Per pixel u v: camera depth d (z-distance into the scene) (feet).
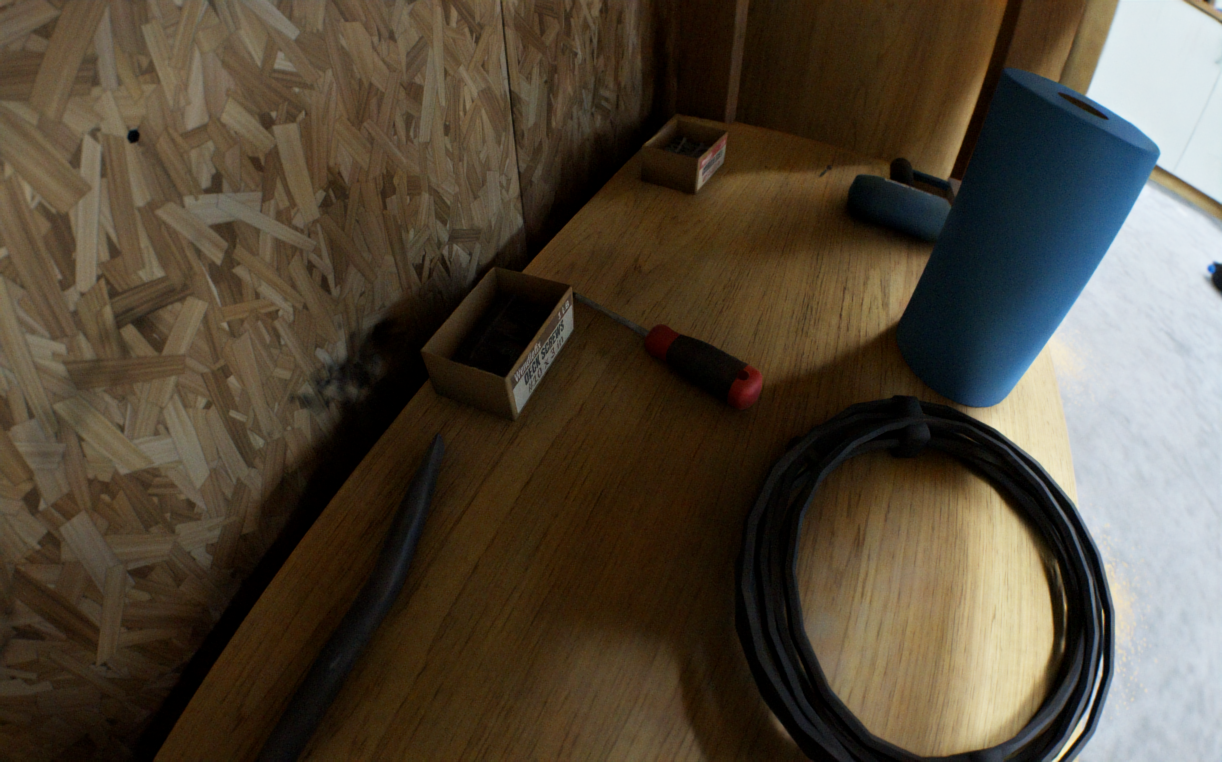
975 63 2.170
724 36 2.214
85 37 0.434
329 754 0.772
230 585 1.063
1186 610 1.391
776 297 1.596
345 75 0.945
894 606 0.958
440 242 1.496
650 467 1.204
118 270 0.645
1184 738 1.034
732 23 2.147
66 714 0.611
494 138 1.547
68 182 0.509
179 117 0.650
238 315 0.926
